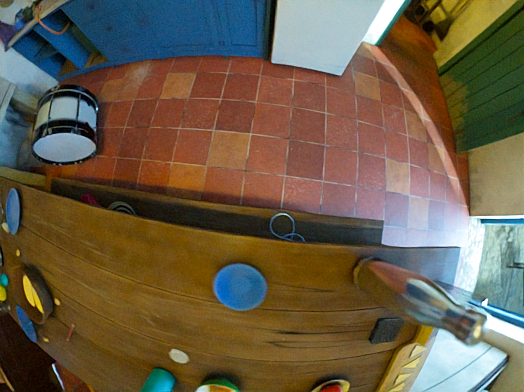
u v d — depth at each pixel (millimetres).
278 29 891
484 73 692
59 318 350
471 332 85
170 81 1243
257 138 1198
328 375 353
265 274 384
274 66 1259
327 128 1211
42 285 341
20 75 717
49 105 696
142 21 814
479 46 630
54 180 710
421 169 1193
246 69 1254
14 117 820
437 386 405
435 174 1191
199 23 914
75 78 1270
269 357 361
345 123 1217
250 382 351
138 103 1225
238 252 389
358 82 1257
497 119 684
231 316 373
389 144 1207
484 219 1105
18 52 552
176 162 1179
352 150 1198
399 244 1135
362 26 722
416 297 187
